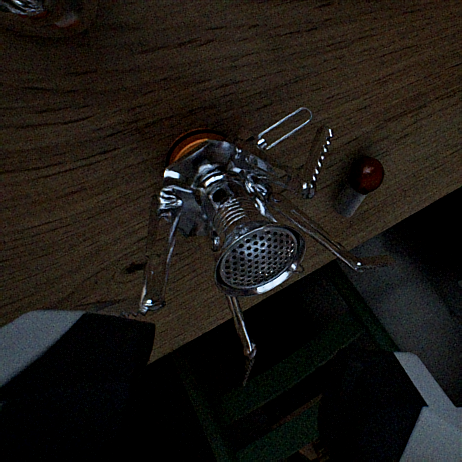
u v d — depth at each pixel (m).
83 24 0.117
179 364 0.665
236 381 1.765
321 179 0.242
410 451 0.055
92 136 0.149
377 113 0.236
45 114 0.137
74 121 0.142
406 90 0.239
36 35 0.116
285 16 0.167
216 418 0.621
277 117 0.197
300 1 0.167
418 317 2.665
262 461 0.590
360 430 0.053
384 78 0.223
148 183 0.177
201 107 0.170
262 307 1.531
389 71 0.222
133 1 0.131
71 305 0.190
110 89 0.143
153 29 0.139
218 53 0.160
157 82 0.152
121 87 0.145
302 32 0.177
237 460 0.589
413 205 0.326
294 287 1.576
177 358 0.671
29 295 0.175
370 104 0.228
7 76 0.128
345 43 0.194
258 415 2.137
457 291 2.815
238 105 0.180
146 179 0.175
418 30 0.215
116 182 0.166
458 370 4.660
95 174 0.158
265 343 1.708
